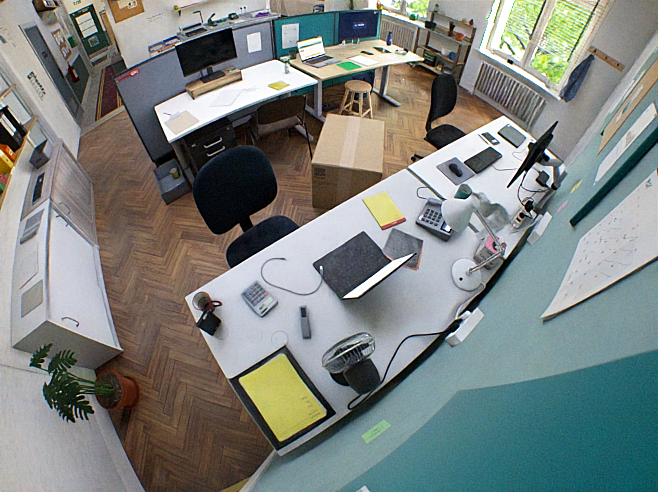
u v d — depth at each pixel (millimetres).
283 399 907
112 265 1992
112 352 1522
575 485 69
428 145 2817
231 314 1091
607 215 356
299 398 911
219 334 1042
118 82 1665
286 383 942
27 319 907
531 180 1573
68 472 690
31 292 992
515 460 128
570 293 320
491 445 172
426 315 1089
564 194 1130
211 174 1193
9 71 1402
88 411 846
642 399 71
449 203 924
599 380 117
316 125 2954
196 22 3231
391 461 296
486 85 3379
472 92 3661
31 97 1790
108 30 5505
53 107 2408
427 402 518
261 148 2736
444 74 1819
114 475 956
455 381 503
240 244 1547
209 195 1233
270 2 6301
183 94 2156
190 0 2851
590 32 1666
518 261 1078
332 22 2479
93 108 3833
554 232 779
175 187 2249
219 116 1882
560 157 2947
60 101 2701
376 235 1301
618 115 694
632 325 139
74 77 3381
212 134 1987
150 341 1671
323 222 1339
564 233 632
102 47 6902
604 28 1428
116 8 2227
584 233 451
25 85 1664
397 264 1045
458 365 593
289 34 2351
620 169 375
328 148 1948
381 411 750
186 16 3040
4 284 941
